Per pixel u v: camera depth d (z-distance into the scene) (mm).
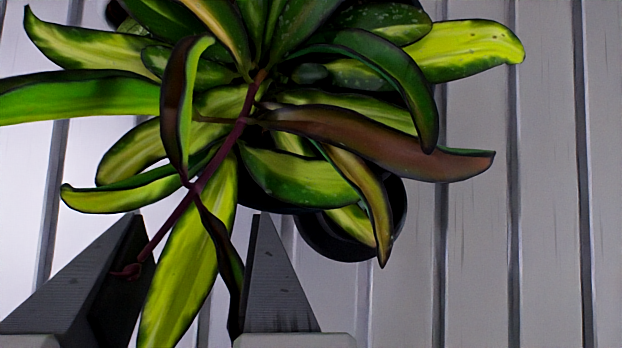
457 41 153
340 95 151
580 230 334
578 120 343
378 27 151
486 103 330
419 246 312
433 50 153
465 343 306
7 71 310
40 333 79
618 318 315
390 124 153
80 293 88
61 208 300
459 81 331
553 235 320
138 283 108
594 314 315
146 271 114
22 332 80
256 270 93
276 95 163
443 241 319
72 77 107
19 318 82
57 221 299
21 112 97
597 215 324
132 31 268
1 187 299
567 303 314
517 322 315
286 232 319
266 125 131
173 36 140
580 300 315
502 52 160
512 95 340
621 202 326
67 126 319
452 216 317
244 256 304
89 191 110
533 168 325
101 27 318
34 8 317
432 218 316
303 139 157
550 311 312
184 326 126
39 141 305
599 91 337
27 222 297
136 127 134
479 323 308
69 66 136
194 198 113
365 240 155
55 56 135
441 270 320
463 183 320
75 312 84
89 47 138
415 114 133
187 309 128
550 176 325
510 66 345
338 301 304
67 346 80
